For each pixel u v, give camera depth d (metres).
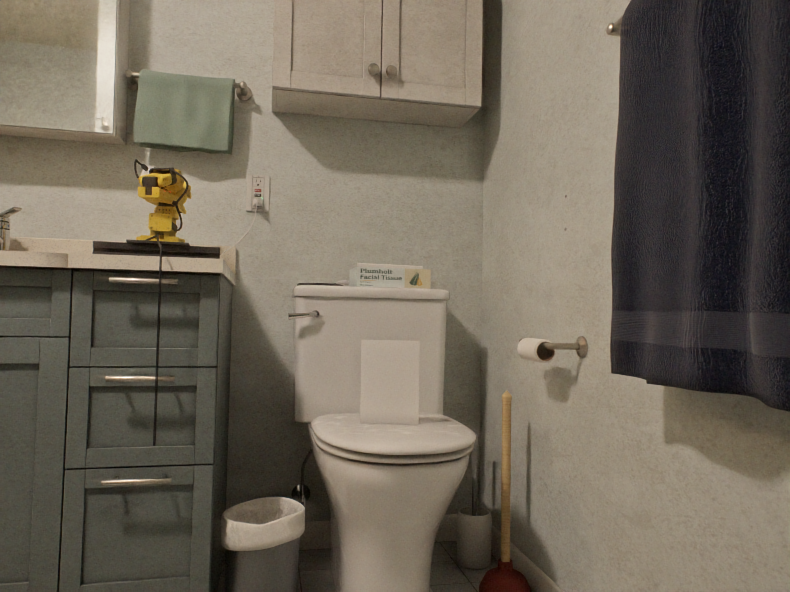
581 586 1.354
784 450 0.838
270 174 1.897
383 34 1.771
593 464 1.316
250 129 1.889
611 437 1.250
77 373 1.294
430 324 1.776
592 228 1.344
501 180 1.882
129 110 1.818
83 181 1.784
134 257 1.298
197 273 1.371
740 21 0.811
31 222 1.752
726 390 0.809
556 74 1.537
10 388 1.274
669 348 0.906
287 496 1.873
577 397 1.390
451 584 1.645
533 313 1.630
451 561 1.802
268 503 1.525
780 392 0.686
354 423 1.446
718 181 0.821
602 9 1.331
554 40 1.553
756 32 0.777
